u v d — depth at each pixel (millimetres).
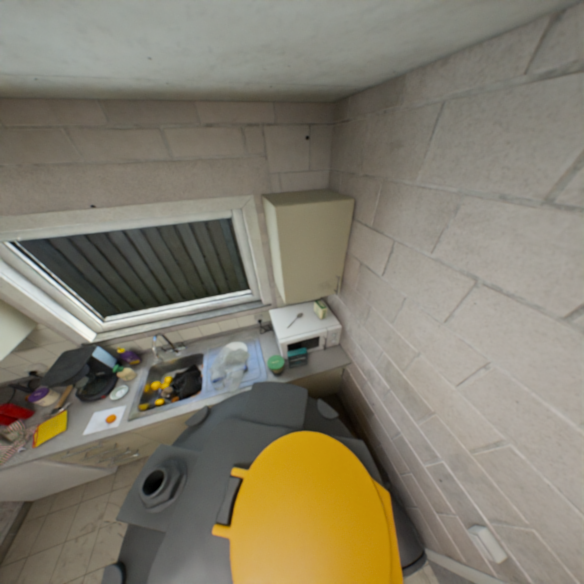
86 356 1195
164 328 1435
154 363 1482
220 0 258
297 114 882
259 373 1395
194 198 979
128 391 1315
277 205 836
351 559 568
